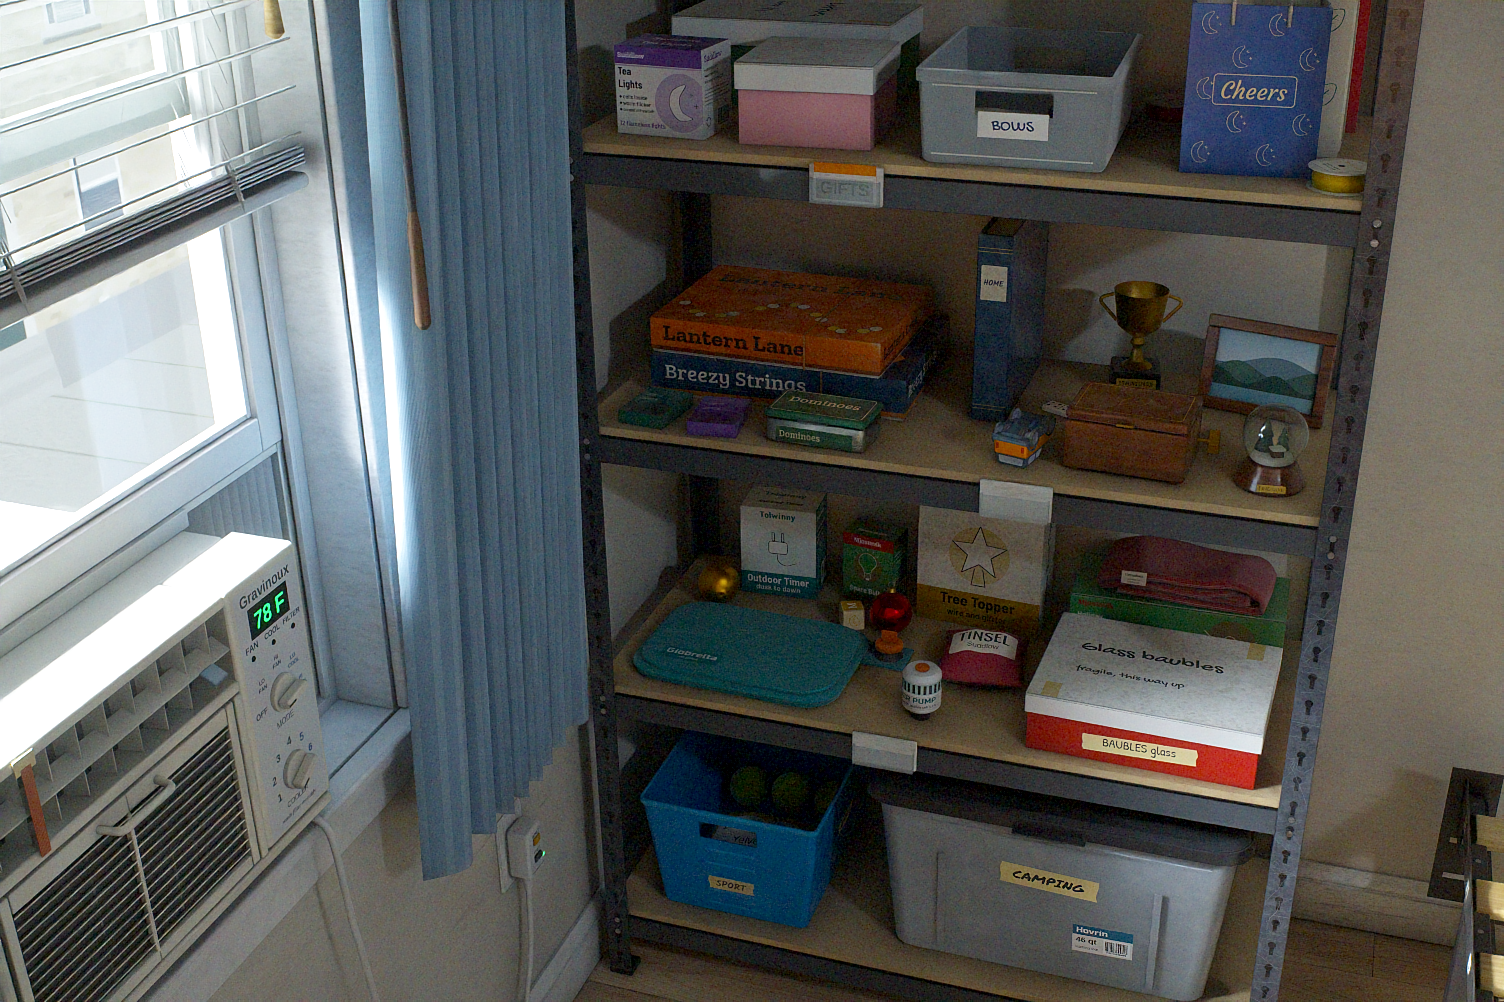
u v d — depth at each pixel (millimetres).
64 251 1402
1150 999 2413
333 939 1932
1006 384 2238
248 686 1630
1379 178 1809
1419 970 2642
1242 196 1871
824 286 2446
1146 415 2065
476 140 1714
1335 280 2337
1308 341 2212
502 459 1907
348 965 1972
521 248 1872
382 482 1875
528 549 1996
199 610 1548
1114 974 2420
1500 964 2126
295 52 1680
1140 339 2313
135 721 1481
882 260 2548
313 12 1663
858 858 2720
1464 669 2504
